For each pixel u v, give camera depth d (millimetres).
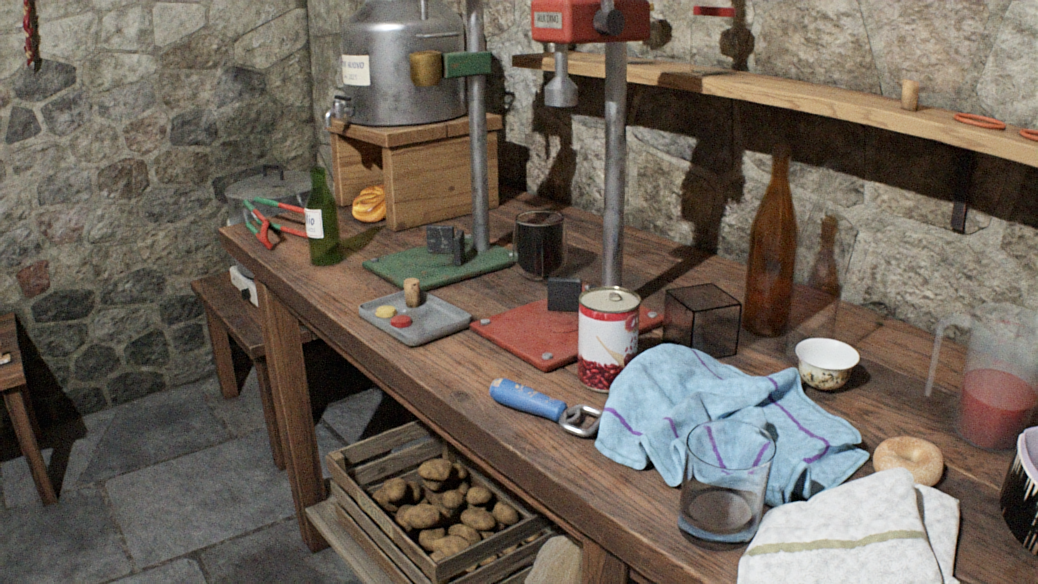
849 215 1129
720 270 1294
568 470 778
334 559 1837
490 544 1412
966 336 990
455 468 1807
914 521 571
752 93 1037
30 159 2110
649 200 1487
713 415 830
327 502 1825
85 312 2372
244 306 2262
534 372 979
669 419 782
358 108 1518
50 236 2224
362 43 1456
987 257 939
